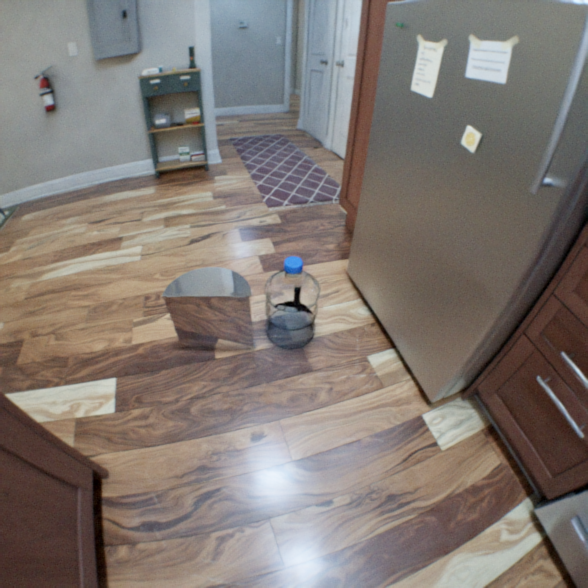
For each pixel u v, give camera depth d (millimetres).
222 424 935
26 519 364
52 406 901
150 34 1763
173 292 975
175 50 1914
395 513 731
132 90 2010
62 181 2254
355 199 1579
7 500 340
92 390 976
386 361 1144
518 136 490
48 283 1393
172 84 1930
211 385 1042
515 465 803
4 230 1824
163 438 879
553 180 443
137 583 543
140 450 839
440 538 662
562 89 364
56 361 1047
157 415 937
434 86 667
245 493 774
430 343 931
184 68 2036
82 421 880
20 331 1137
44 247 1645
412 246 942
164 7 1654
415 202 880
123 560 583
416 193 865
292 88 6593
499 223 598
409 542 663
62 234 1759
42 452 490
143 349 1136
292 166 2624
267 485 796
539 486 709
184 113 2291
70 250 1621
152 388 1012
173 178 2405
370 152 1055
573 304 561
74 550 456
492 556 597
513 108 478
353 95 1327
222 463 838
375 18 994
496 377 837
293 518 726
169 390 1013
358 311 1340
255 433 920
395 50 758
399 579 587
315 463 852
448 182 726
